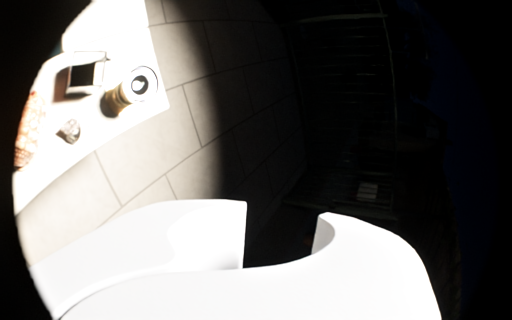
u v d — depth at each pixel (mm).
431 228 4590
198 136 1299
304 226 2969
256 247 1990
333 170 2615
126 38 375
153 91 402
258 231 1984
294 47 2246
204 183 1384
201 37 1163
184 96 1159
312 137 2884
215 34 1254
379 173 2294
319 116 3072
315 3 2844
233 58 1446
